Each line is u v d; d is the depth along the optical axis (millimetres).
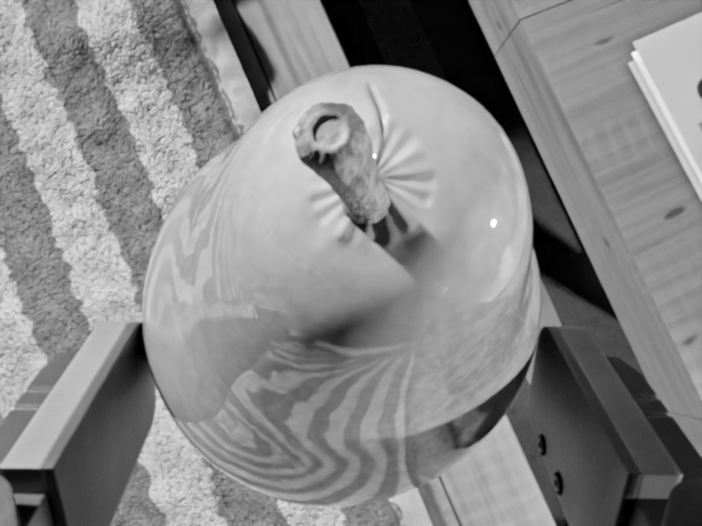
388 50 991
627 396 90
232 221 61
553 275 965
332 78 61
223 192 64
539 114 206
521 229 60
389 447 84
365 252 55
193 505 185
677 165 192
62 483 78
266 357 66
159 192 196
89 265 191
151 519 184
